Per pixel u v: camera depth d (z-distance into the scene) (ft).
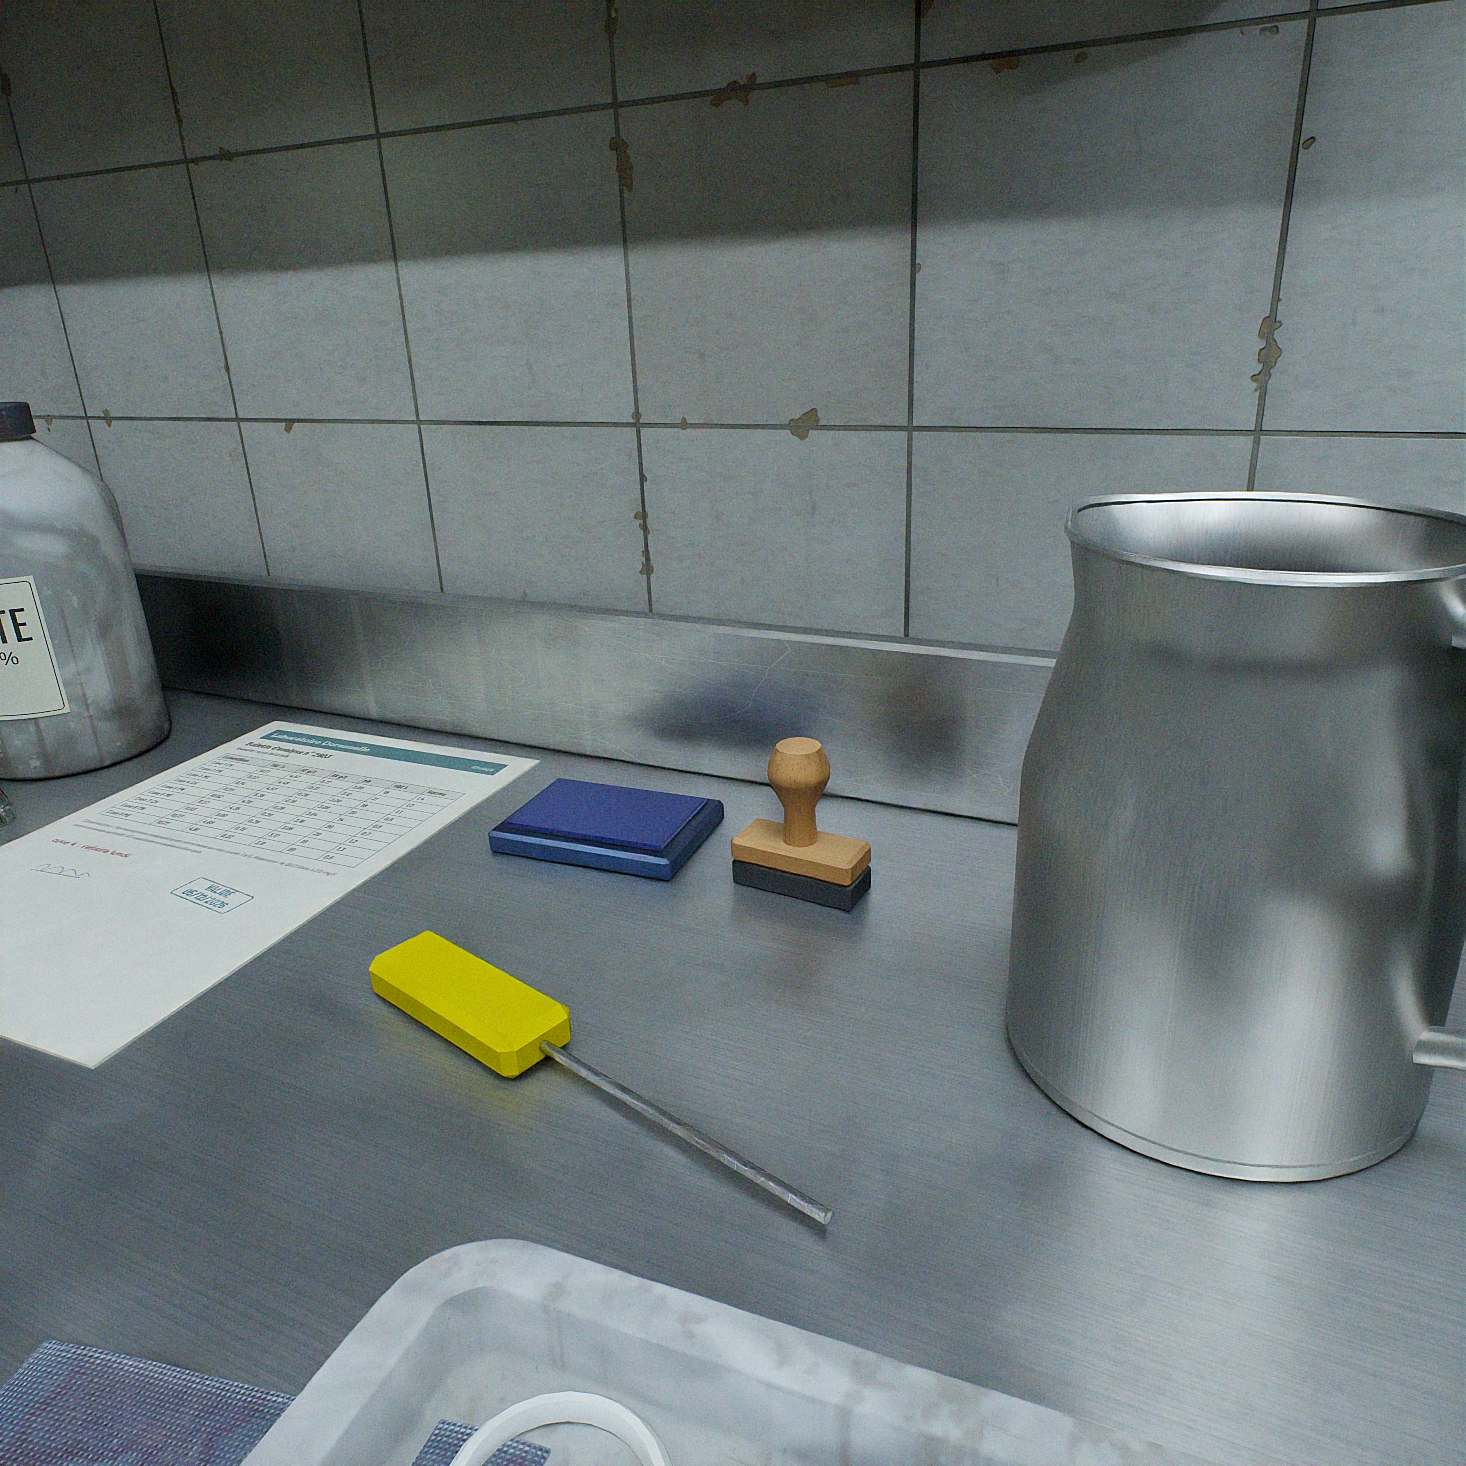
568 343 1.952
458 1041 1.302
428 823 1.897
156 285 2.335
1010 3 1.479
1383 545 1.151
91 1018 1.405
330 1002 1.424
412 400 2.146
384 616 2.254
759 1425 0.815
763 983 1.424
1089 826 1.054
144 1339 0.964
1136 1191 1.075
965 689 1.752
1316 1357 0.904
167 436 2.481
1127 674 1.017
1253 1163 1.065
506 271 1.956
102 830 1.923
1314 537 1.202
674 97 1.719
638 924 1.571
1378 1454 0.828
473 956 1.404
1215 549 1.244
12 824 1.970
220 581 2.438
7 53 2.292
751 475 1.886
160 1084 1.285
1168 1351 0.914
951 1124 1.171
